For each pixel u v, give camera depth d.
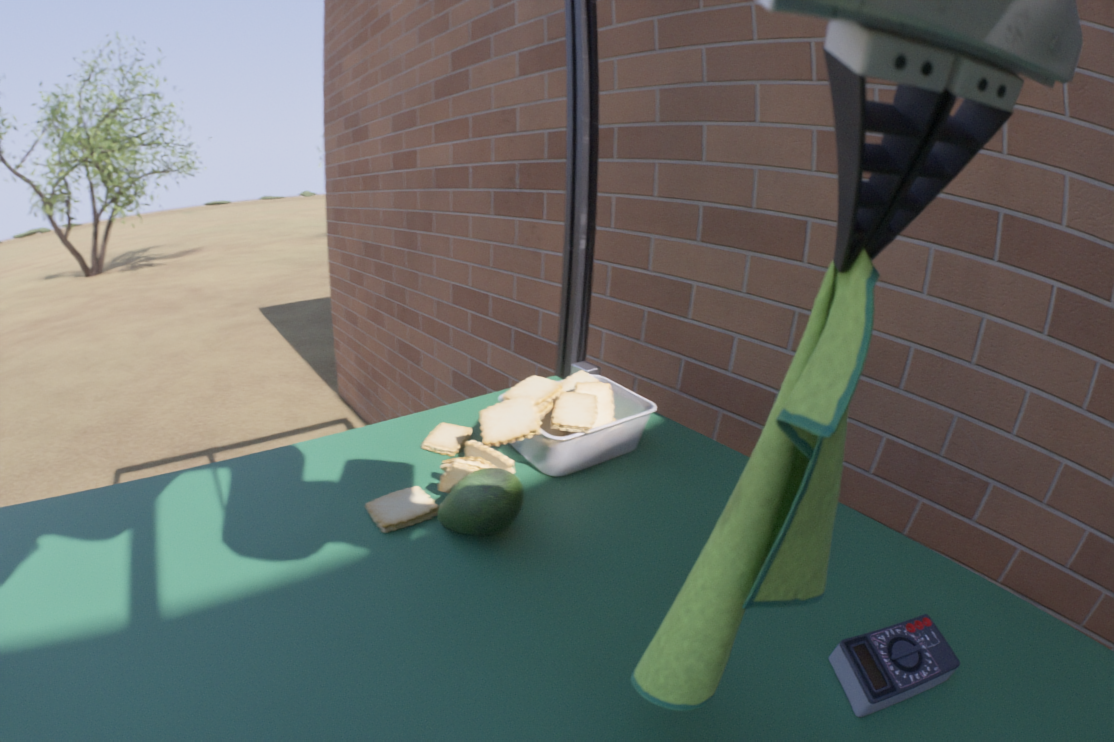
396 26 1.473
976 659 0.176
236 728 0.242
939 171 0.086
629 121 0.824
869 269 0.120
